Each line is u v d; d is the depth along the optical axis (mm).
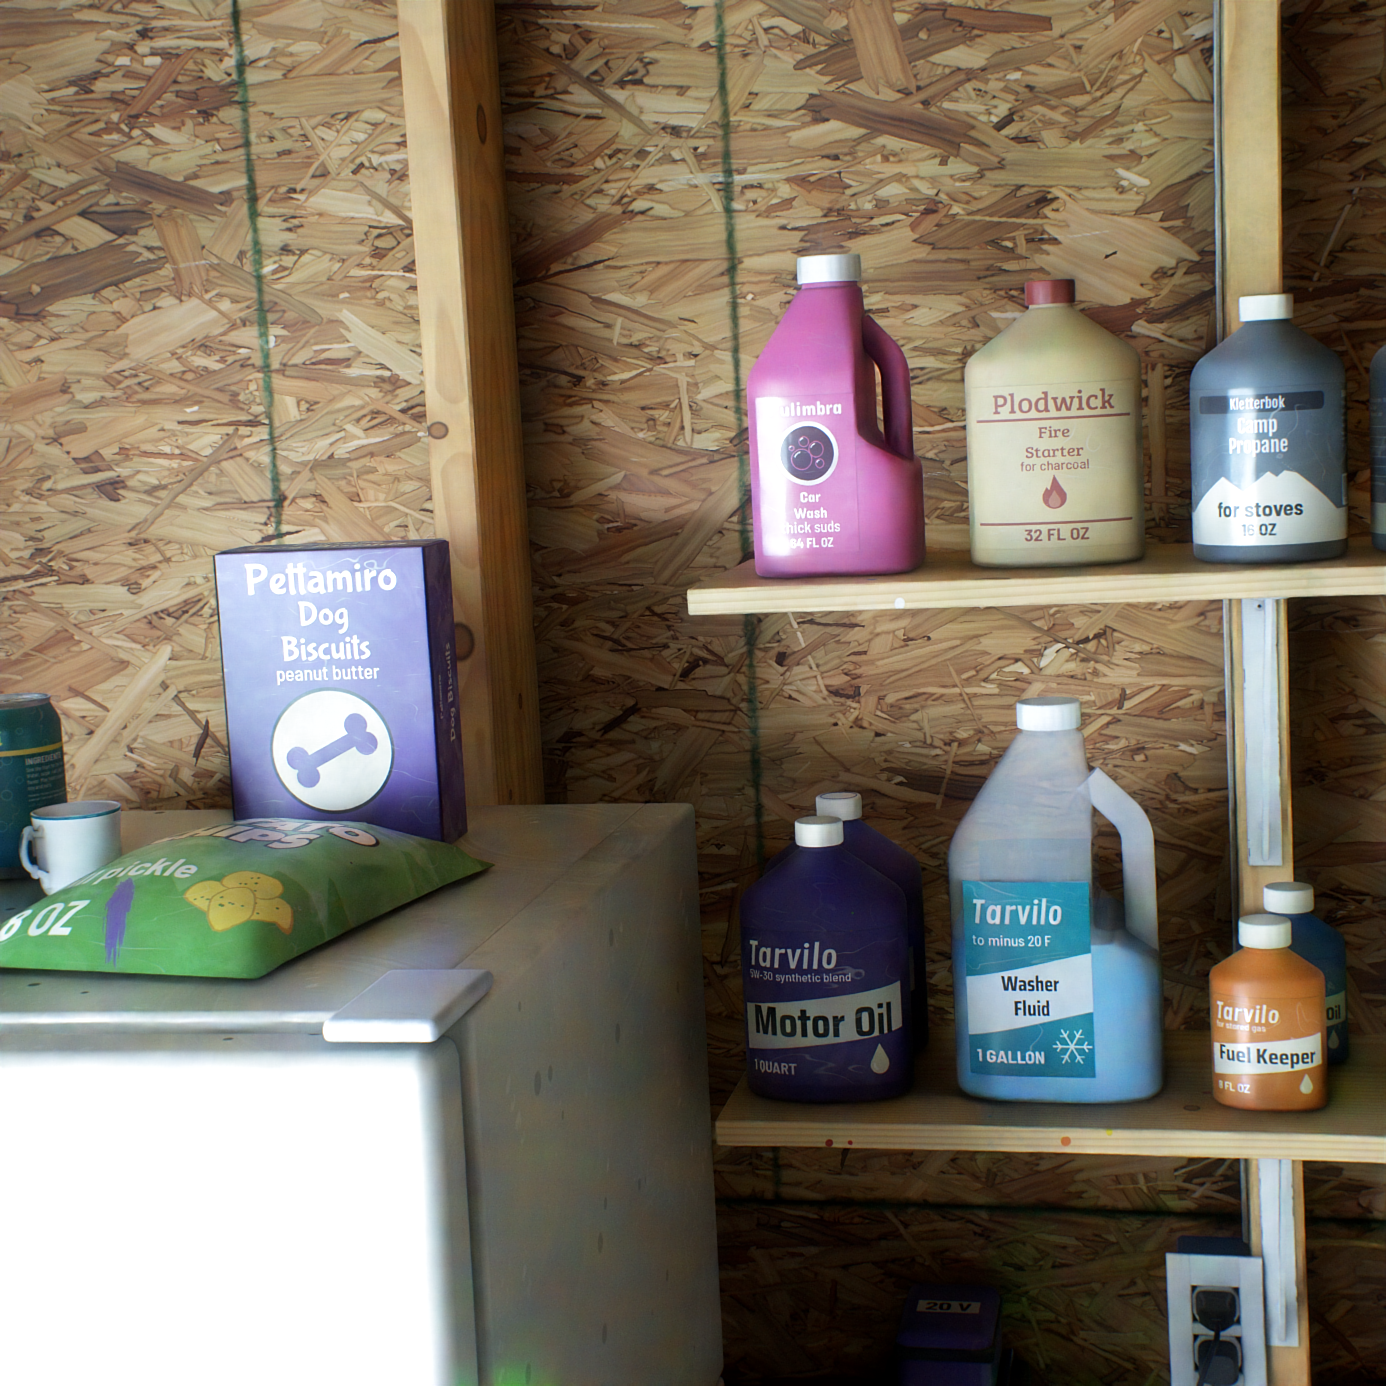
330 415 1975
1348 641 1831
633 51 1882
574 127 1900
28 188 2002
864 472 1562
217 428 1997
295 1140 1152
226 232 1972
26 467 2037
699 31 1870
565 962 1376
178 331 1992
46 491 2036
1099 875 1895
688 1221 1691
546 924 1379
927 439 1876
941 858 1920
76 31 1974
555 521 1948
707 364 1904
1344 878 1857
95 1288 1185
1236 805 1766
